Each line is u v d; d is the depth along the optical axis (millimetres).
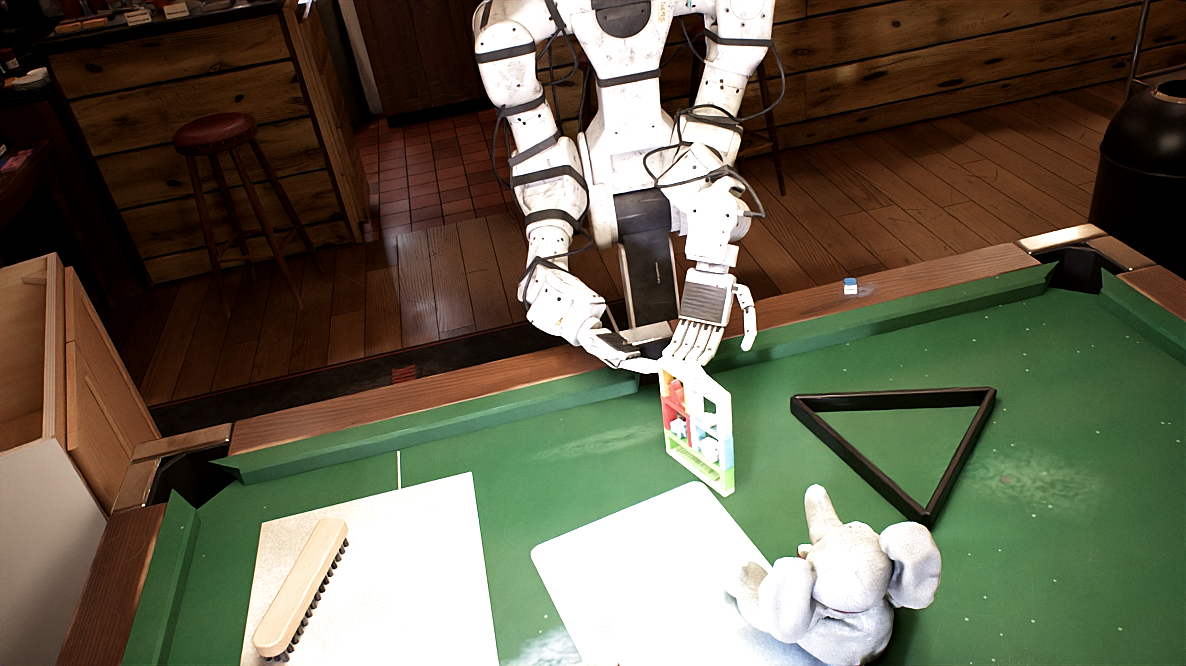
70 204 3658
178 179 3743
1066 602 1092
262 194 3854
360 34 5371
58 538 1593
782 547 1225
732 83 1648
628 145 1738
